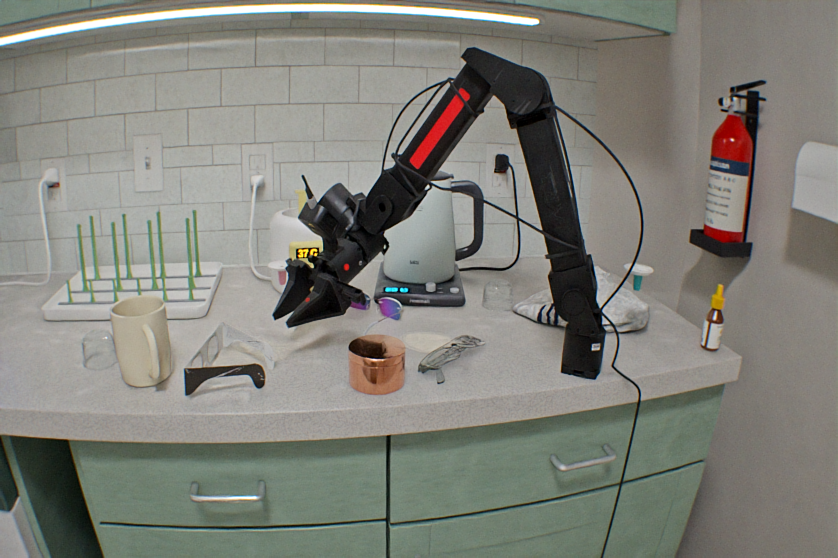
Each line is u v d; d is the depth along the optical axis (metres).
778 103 1.025
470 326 0.921
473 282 1.136
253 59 1.083
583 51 1.221
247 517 0.707
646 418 0.807
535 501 0.802
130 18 0.781
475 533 0.791
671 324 0.935
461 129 0.741
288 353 0.803
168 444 0.656
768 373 1.094
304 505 0.719
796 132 0.979
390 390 0.704
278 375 0.737
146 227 1.122
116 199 1.091
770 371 1.088
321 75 1.122
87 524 0.868
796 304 1.008
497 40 1.176
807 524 0.908
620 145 1.306
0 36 0.721
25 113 0.989
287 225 0.990
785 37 0.968
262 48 1.081
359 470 0.721
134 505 0.669
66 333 0.806
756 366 1.138
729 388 1.236
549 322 0.924
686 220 1.405
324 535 0.740
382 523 0.753
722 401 1.261
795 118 0.977
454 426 0.705
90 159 1.055
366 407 0.673
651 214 1.375
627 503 0.849
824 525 0.856
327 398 0.688
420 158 0.768
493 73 0.686
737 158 1.083
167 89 1.059
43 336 0.785
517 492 0.788
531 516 0.806
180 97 1.069
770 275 1.094
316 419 0.662
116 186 1.084
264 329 0.880
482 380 0.745
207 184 1.129
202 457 0.671
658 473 0.860
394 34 1.130
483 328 0.914
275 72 1.100
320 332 0.879
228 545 0.714
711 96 1.267
